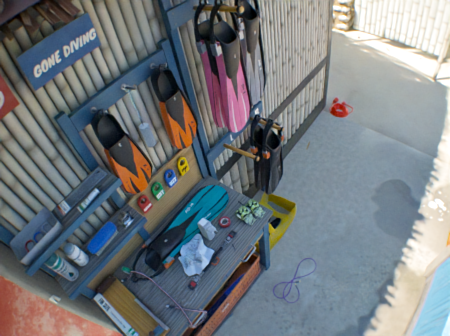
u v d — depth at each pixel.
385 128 2.767
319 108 2.949
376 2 3.579
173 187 1.510
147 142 1.171
